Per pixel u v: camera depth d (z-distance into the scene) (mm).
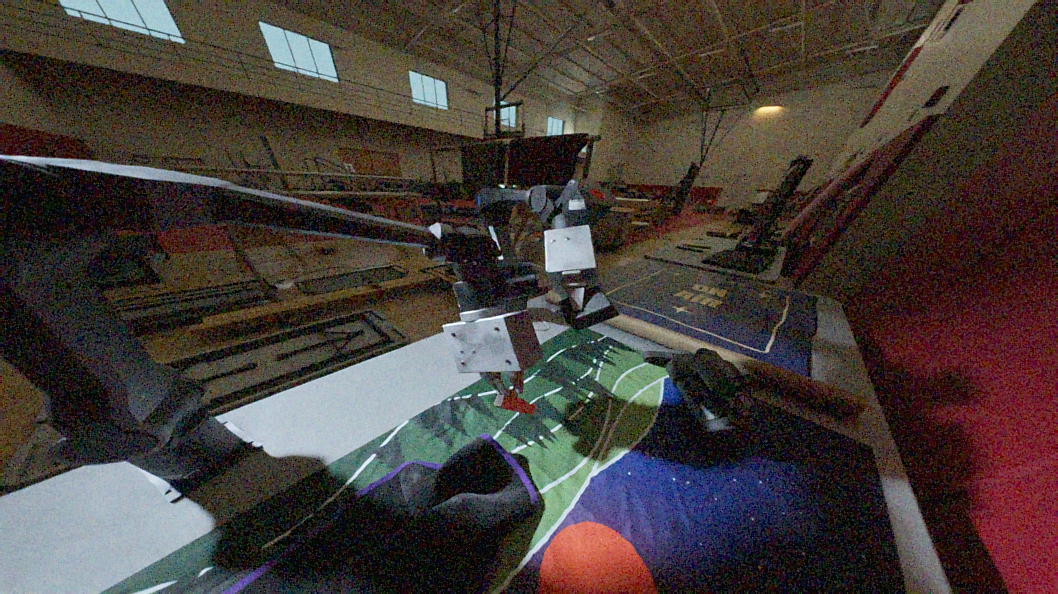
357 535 261
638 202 5810
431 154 2020
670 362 485
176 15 9184
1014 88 1650
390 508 276
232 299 1732
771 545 273
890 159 2122
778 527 288
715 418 361
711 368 389
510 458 329
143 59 8086
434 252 279
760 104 21966
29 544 245
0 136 5088
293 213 213
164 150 10259
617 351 583
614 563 253
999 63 1649
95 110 8973
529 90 19969
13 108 6251
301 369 1259
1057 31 1512
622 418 414
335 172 14207
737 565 257
